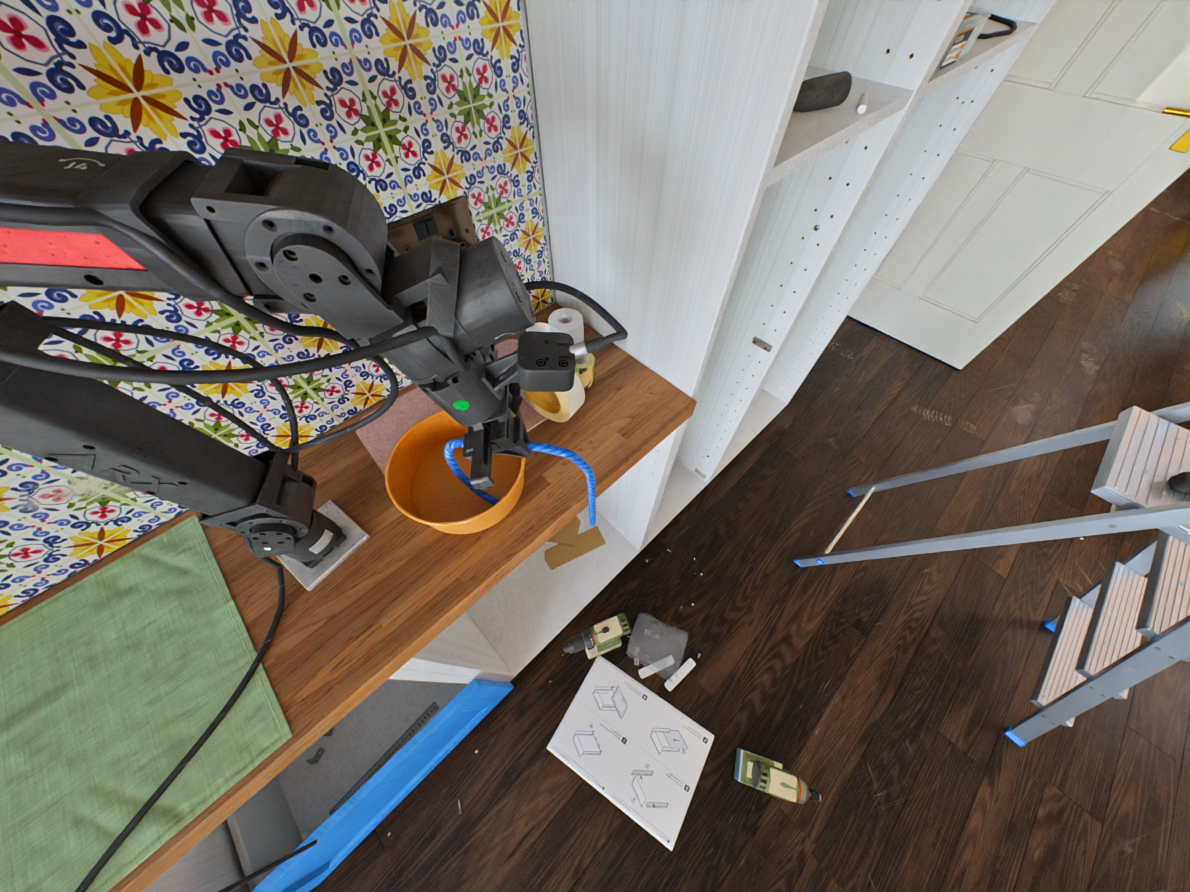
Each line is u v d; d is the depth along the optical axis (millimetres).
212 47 322
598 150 499
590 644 1072
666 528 1501
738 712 1180
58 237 173
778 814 1055
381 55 395
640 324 644
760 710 1183
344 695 423
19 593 463
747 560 1435
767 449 1705
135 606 470
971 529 1507
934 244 1753
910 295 1930
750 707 1187
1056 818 1054
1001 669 1247
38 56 274
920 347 2037
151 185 172
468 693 795
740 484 1609
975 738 1149
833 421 1792
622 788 1082
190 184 183
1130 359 2029
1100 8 1164
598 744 1135
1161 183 1259
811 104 460
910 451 1704
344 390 593
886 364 1997
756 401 1726
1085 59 1223
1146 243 2647
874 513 1542
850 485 1610
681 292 539
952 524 1518
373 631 458
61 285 187
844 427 1774
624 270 595
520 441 346
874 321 2120
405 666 513
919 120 926
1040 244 1532
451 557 506
